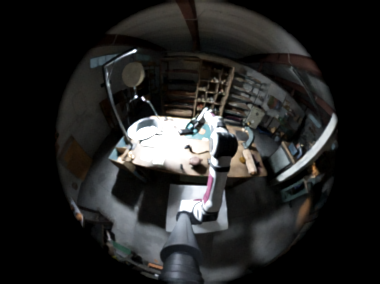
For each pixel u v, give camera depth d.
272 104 2.218
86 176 0.718
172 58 1.321
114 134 1.867
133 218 0.725
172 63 1.775
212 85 2.294
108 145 1.554
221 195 0.214
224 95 2.007
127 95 2.326
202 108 2.365
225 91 2.058
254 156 0.876
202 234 0.766
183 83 1.891
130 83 0.291
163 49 2.333
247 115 2.522
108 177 1.035
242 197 1.240
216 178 0.204
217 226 0.390
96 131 1.268
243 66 1.647
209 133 1.051
